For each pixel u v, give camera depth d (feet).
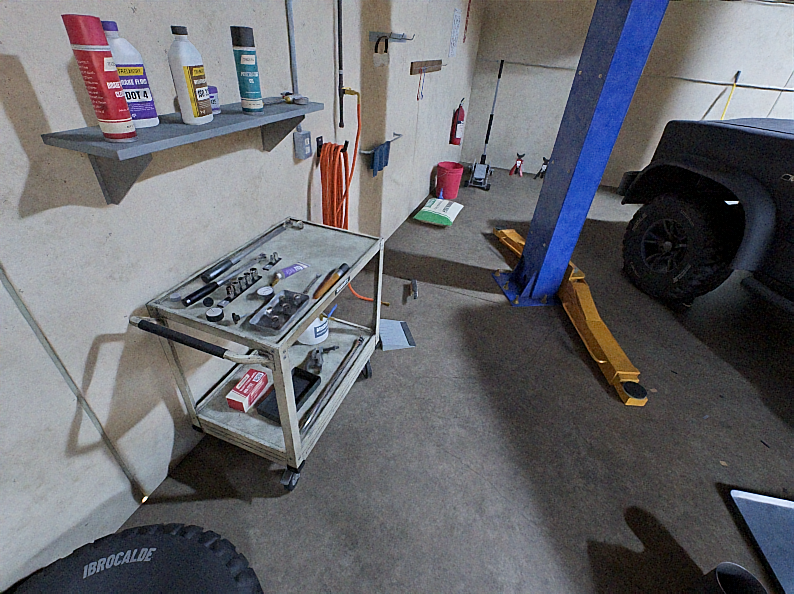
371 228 9.944
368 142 8.396
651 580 4.464
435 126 13.313
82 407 3.720
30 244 2.968
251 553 4.412
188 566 3.483
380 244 5.449
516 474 5.450
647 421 6.402
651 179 9.950
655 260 9.528
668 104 15.283
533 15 15.317
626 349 7.927
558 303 9.090
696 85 14.686
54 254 3.143
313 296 4.267
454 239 11.734
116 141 2.793
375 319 6.436
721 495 5.399
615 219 14.093
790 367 7.811
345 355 6.059
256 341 3.549
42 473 3.511
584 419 6.346
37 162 2.876
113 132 2.757
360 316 8.232
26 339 3.109
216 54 4.121
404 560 4.460
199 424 4.992
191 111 3.367
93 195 3.310
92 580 3.360
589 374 7.238
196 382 5.154
